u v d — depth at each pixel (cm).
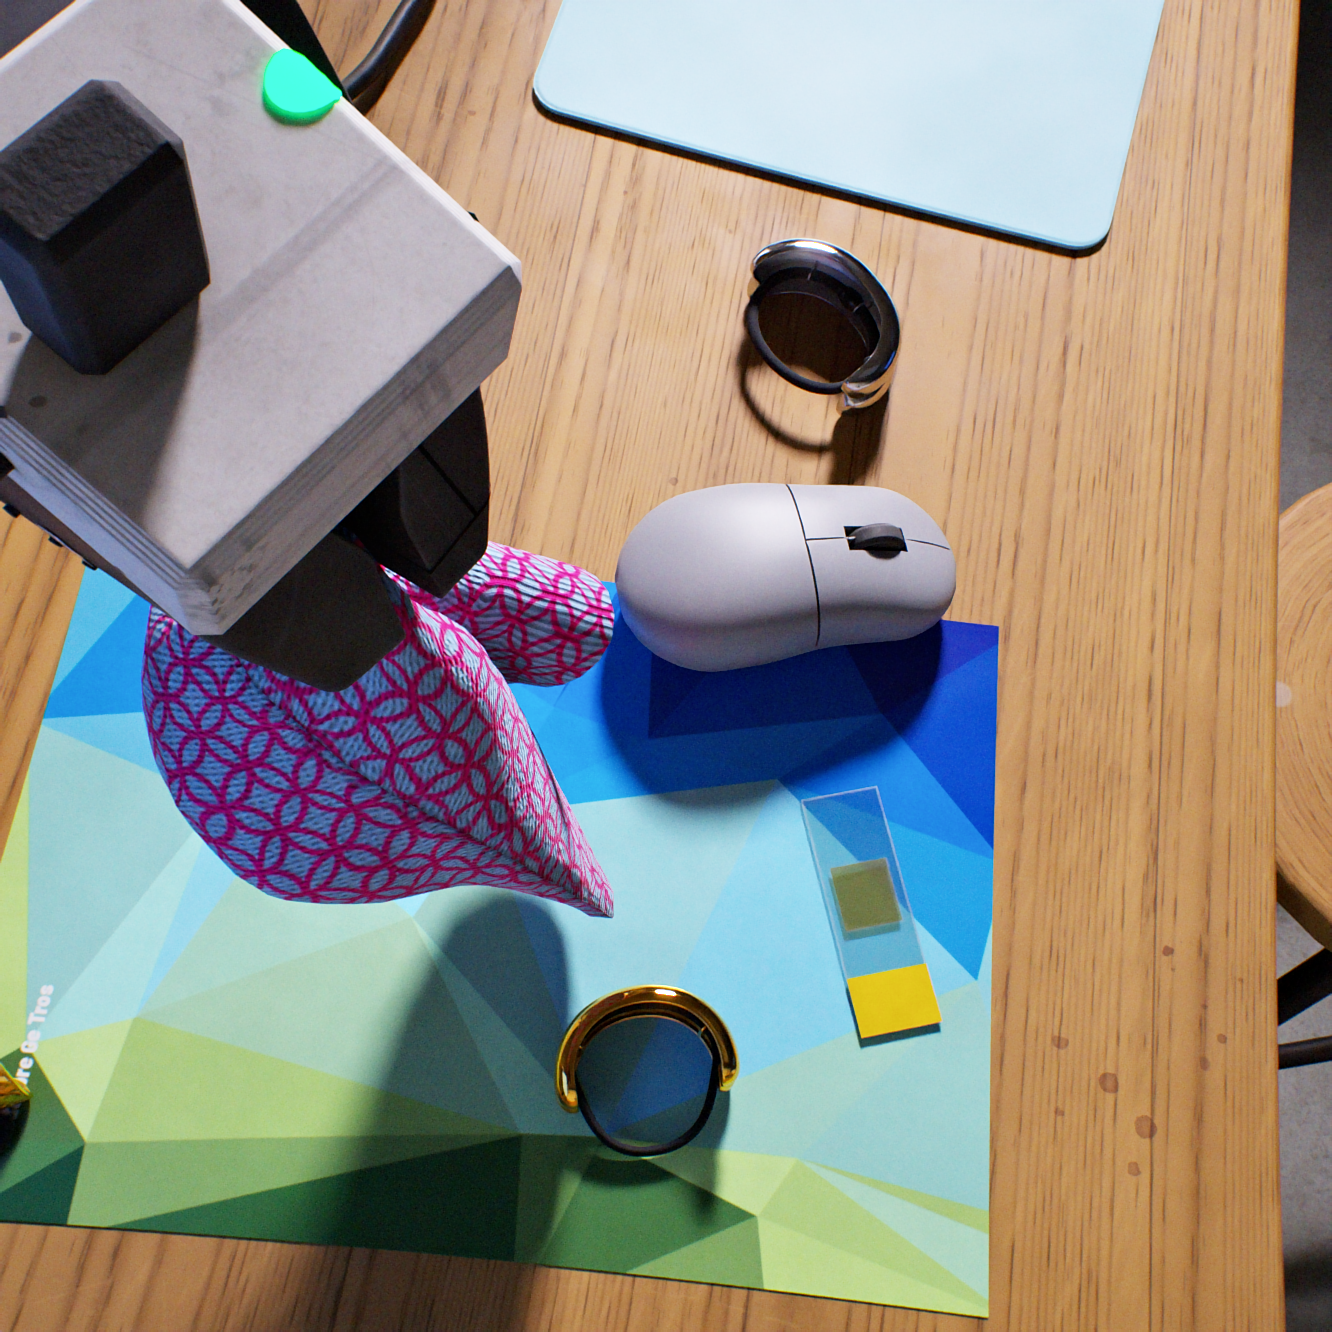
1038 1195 45.8
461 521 27.9
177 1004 46.5
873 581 49.1
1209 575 53.7
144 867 47.9
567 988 47.2
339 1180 44.9
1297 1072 122.8
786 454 54.6
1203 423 55.9
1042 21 62.0
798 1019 47.2
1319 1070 123.0
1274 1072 47.6
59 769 48.9
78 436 11.0
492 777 33.4
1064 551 53.7
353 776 31.8
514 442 54.2
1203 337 57.3
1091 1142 46.4
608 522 53.2
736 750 50.3
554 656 36.8
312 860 32.7
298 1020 46.5
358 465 12.0
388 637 28.0
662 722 50.6
